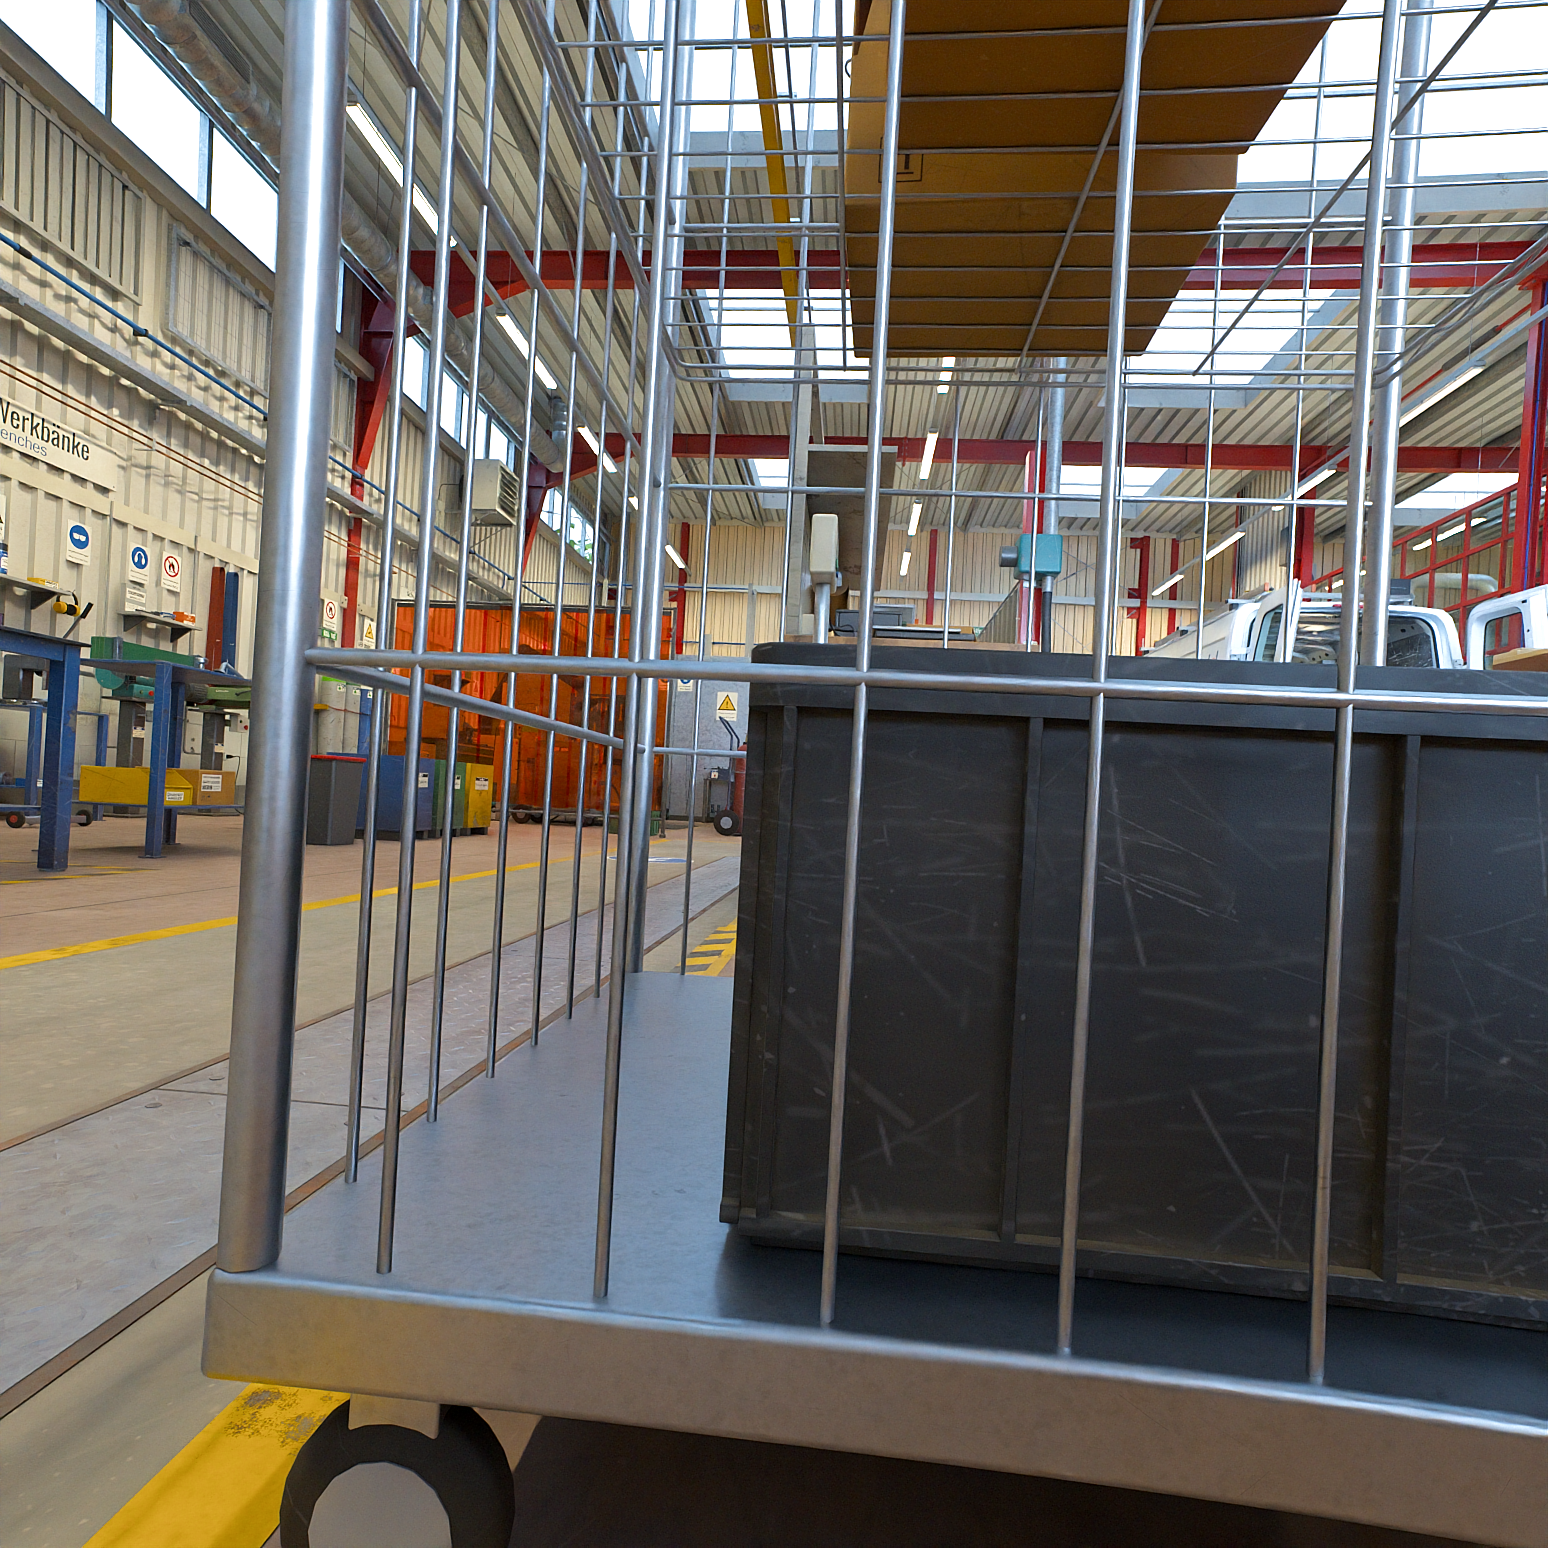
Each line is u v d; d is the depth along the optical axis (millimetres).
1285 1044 393
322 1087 1098
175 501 7508
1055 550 7430
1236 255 9277
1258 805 395
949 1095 406
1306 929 393
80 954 1796
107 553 6830
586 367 761
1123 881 400
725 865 5145
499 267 9996
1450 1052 387
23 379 6151
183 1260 697
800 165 8491
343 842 5143
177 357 7298
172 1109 1002
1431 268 9106
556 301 11161
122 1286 659
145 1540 450
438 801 6149
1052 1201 401
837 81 615
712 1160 517
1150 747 399
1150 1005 398
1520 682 378
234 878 3215
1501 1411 335
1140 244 782
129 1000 1462
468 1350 365
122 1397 548
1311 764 393
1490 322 10583
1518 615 8970
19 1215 757
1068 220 755
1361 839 391
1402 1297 380
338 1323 370
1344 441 12510
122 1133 931
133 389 7008
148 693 6822
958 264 824
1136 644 18830
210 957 1831
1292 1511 337
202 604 7875
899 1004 408
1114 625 1011
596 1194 465
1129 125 356
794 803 414
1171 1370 344
